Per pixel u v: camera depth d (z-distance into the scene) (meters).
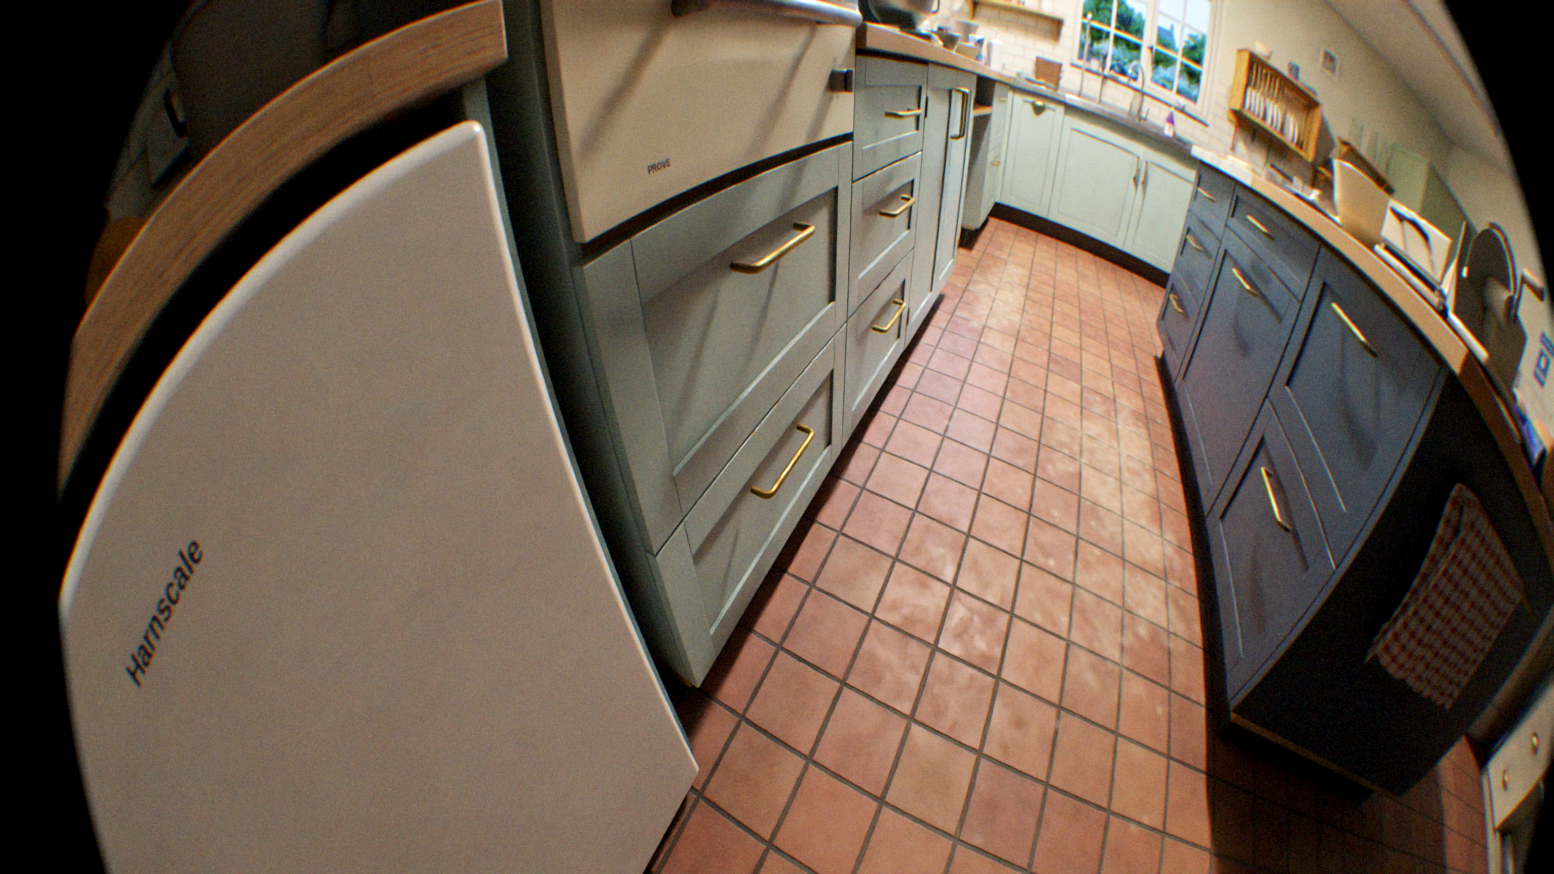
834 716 0.872
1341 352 0.448
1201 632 0.946
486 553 0.284
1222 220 1.036
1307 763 0.634
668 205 0.424
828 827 0.748
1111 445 1.388
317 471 0.149
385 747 0.216
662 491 0.538
